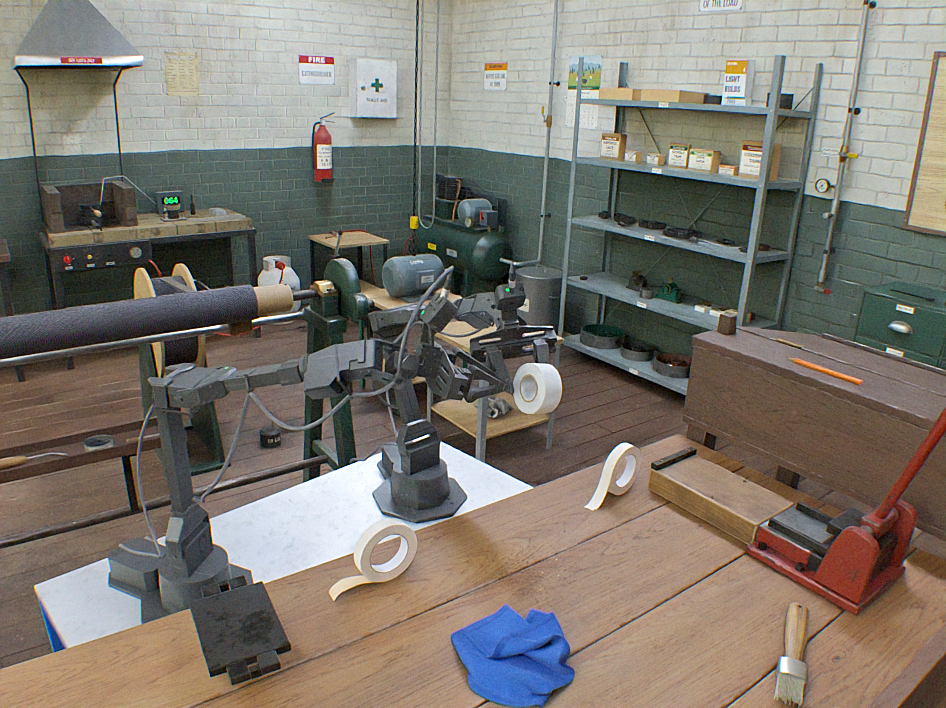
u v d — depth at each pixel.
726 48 3.593
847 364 1.360
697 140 3.857
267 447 3.200
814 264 3.428
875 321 2.862
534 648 0.875
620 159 4.061
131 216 4.026
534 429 3.510
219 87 4.591
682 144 3.684
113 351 4.315
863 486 1.227
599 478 1.341
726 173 3.483
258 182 4.957
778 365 1.335
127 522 2.581
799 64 3.286
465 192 5.426
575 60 4.483
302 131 5.032
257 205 5.004
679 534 1.168
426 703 0.811
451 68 5.584
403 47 5.290
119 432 1.965
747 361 1.389
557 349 3.148
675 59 3.868
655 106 3.578
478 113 5.408
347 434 2.359
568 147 4.689
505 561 1.084
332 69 5.014
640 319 4.447
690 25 3.742
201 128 4.606
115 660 0.840
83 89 4.104
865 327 2.903
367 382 4.007
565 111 4.649
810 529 1.106
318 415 2.564
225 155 4.758
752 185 3.212
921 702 0.704
